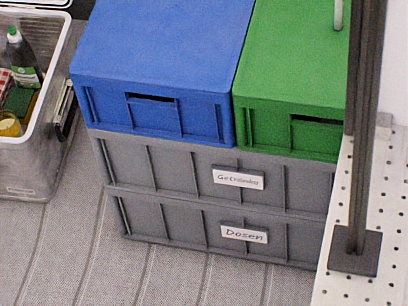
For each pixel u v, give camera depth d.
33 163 2.119
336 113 1.586
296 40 1.678
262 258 2.063
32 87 2.422
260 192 1.863
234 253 2.078
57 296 2.079
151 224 2.080
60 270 2.118
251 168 1.802
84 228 2.180
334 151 1.692
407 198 1.188
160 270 2.092
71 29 2.264
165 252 2.119
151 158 1.863
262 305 2.014
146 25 1.739
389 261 1.137
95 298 2.066
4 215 2.225
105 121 1.798
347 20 1.695
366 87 0.888
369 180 1.002
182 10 1.753
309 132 1.665
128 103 1.726
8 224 2.209
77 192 2.244
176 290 2.057
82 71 1.681
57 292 2.085
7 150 2.080
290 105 1.600
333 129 1.627
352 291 1.117
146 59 1.687
